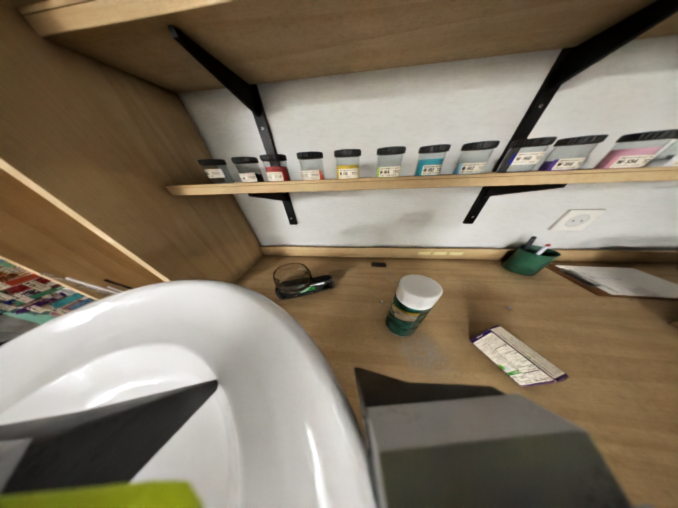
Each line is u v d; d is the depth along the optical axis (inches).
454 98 12.07
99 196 9.27
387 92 12.18
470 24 7.81
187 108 14.03
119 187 10.04
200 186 12.08
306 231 22.64
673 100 11.14
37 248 14.13
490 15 7.39
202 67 10.02
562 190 15.82
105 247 17.95
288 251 24.65
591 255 19.88
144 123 11.12
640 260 19.72
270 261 24.05
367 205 18.94
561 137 13.06
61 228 15.25
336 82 12.06
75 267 16.07
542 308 14.34
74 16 6.92
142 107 10.99
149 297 4.61
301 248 23.91
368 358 11.15
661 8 6.92
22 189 13.44
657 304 14.23
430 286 8.99
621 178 9.20
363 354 11.40
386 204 18.62
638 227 17.72
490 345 10.47
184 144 13.68
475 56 10.14
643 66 10.27
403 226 20.53
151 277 22.04
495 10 7.16
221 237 17.64
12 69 6.88
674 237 18.15
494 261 21.56
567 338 11.84
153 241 11.78
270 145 15.03
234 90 10.72
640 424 7.88
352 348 11.82
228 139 15.43
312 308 15.44
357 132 14.10
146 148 11.26
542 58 10.42
